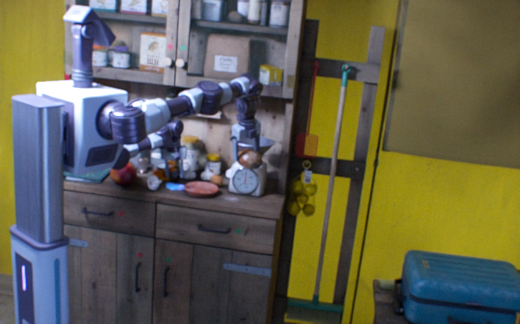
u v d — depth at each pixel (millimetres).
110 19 2634
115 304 2545
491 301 2267
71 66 2468
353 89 2624
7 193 3043
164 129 2335
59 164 1712
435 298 2295
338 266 2781
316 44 2511
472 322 2303
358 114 2652
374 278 2866
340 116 2515
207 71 2481
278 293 2868
